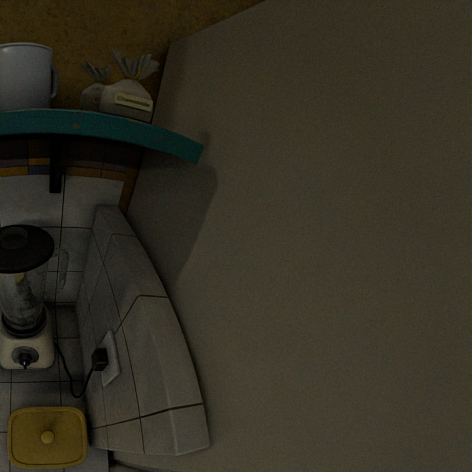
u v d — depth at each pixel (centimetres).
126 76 7.2
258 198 8.3
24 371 60.5
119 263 28.8
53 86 12.4
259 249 10.3
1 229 32.8
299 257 6.4
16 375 59.9
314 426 5.5
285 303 8.7
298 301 7.3
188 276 22.1
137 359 24.9
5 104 11.6
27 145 24.9
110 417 35.1
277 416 9.3
